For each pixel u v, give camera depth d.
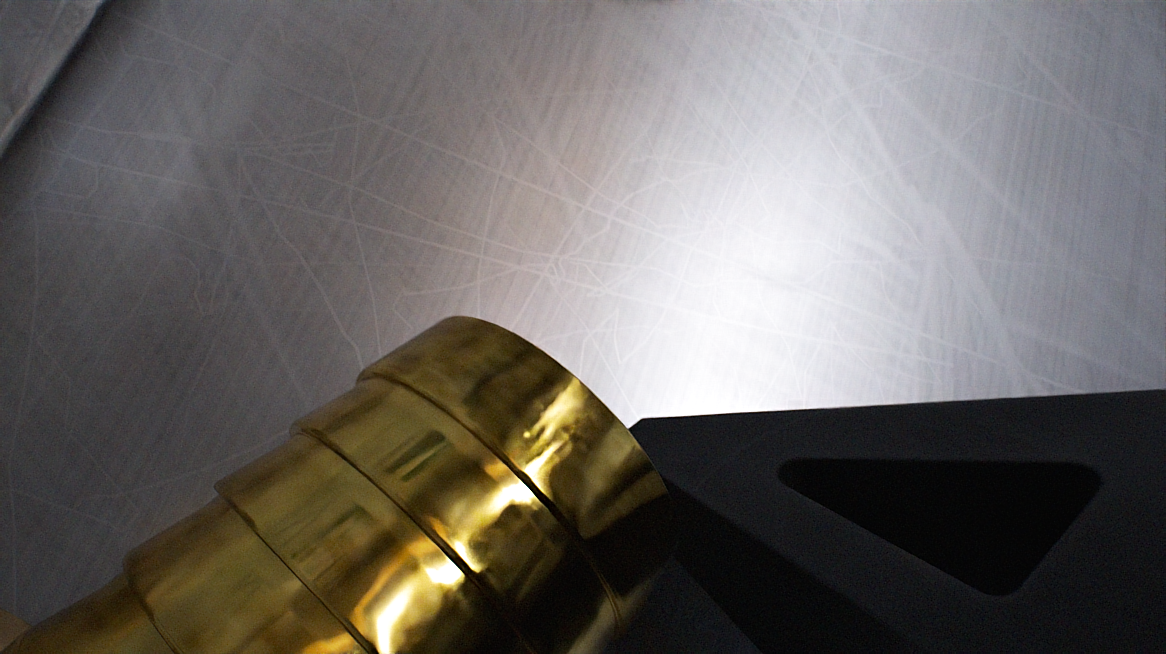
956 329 0.092
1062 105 0.105
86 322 0.075
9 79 0.070
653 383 0.083
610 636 0.052
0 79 0.069
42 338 0.074
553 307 0.084
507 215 0.086
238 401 0.075
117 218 0.078
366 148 0.085
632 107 0.092
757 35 0.099
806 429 0.055
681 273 0.088
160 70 0.083
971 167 0.099
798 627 0.052
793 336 0.088
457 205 0.085
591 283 0.085
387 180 0.084
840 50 0.101
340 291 0.080
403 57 0.089
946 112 0.101
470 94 0.089
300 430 0.052
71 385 0.073
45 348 0.073
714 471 0.056
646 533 0.051
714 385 0.084
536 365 0.051
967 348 0.092
